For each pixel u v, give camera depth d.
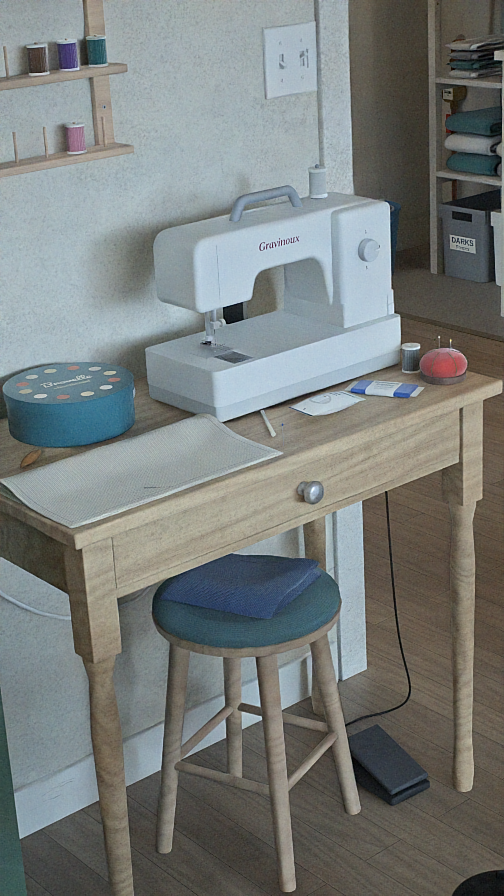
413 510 3.731
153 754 2.681
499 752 2.698
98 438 2.165
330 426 2.181
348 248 2.309
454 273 5.799
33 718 2.499
